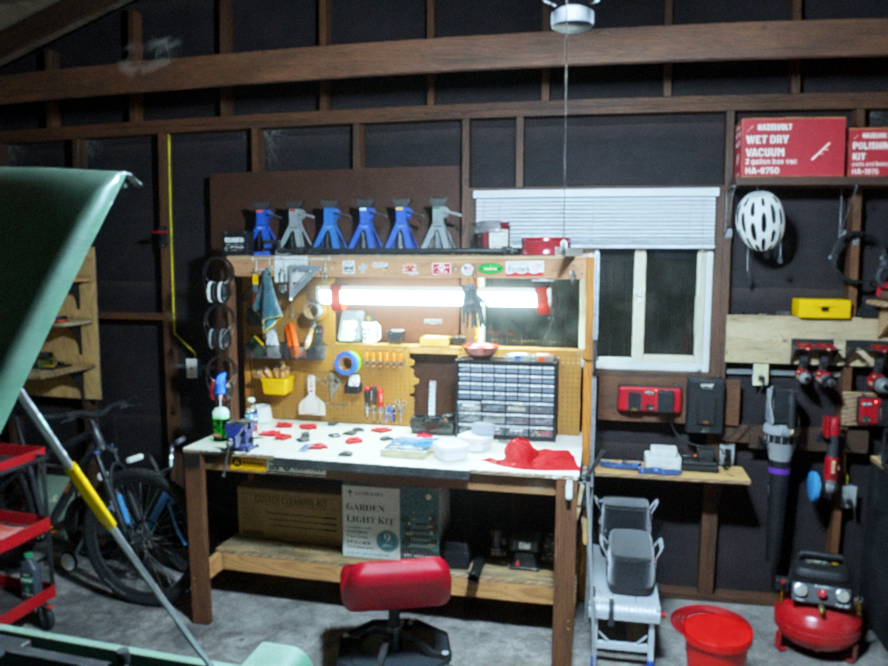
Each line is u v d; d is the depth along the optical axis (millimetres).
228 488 4412
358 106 3984
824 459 3637
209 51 4144
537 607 3713
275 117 4003
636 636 3344
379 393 3868
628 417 3730
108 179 872
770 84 3511
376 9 3905
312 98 4037
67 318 4334
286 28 4028
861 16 3385
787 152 3272
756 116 3542
